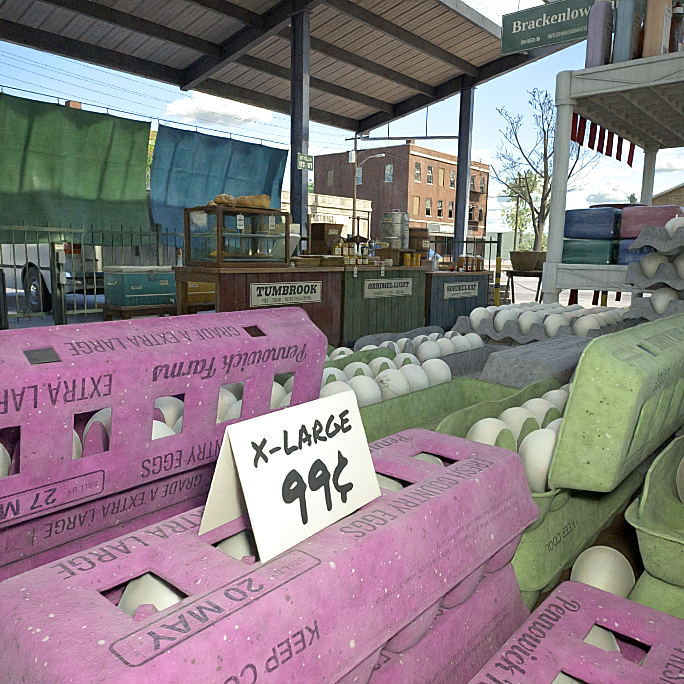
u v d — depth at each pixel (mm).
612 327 1023
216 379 388
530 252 9830
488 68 12544
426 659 296
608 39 1386
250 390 418
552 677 279
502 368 742
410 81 12680
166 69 10700
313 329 460
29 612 198
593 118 1600
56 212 6811
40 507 320
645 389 371
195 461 396
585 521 493
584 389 370
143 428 356
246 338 409
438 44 11360
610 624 320
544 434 459
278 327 440
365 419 598
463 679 314
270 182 9258
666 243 878
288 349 433
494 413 550
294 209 9523
